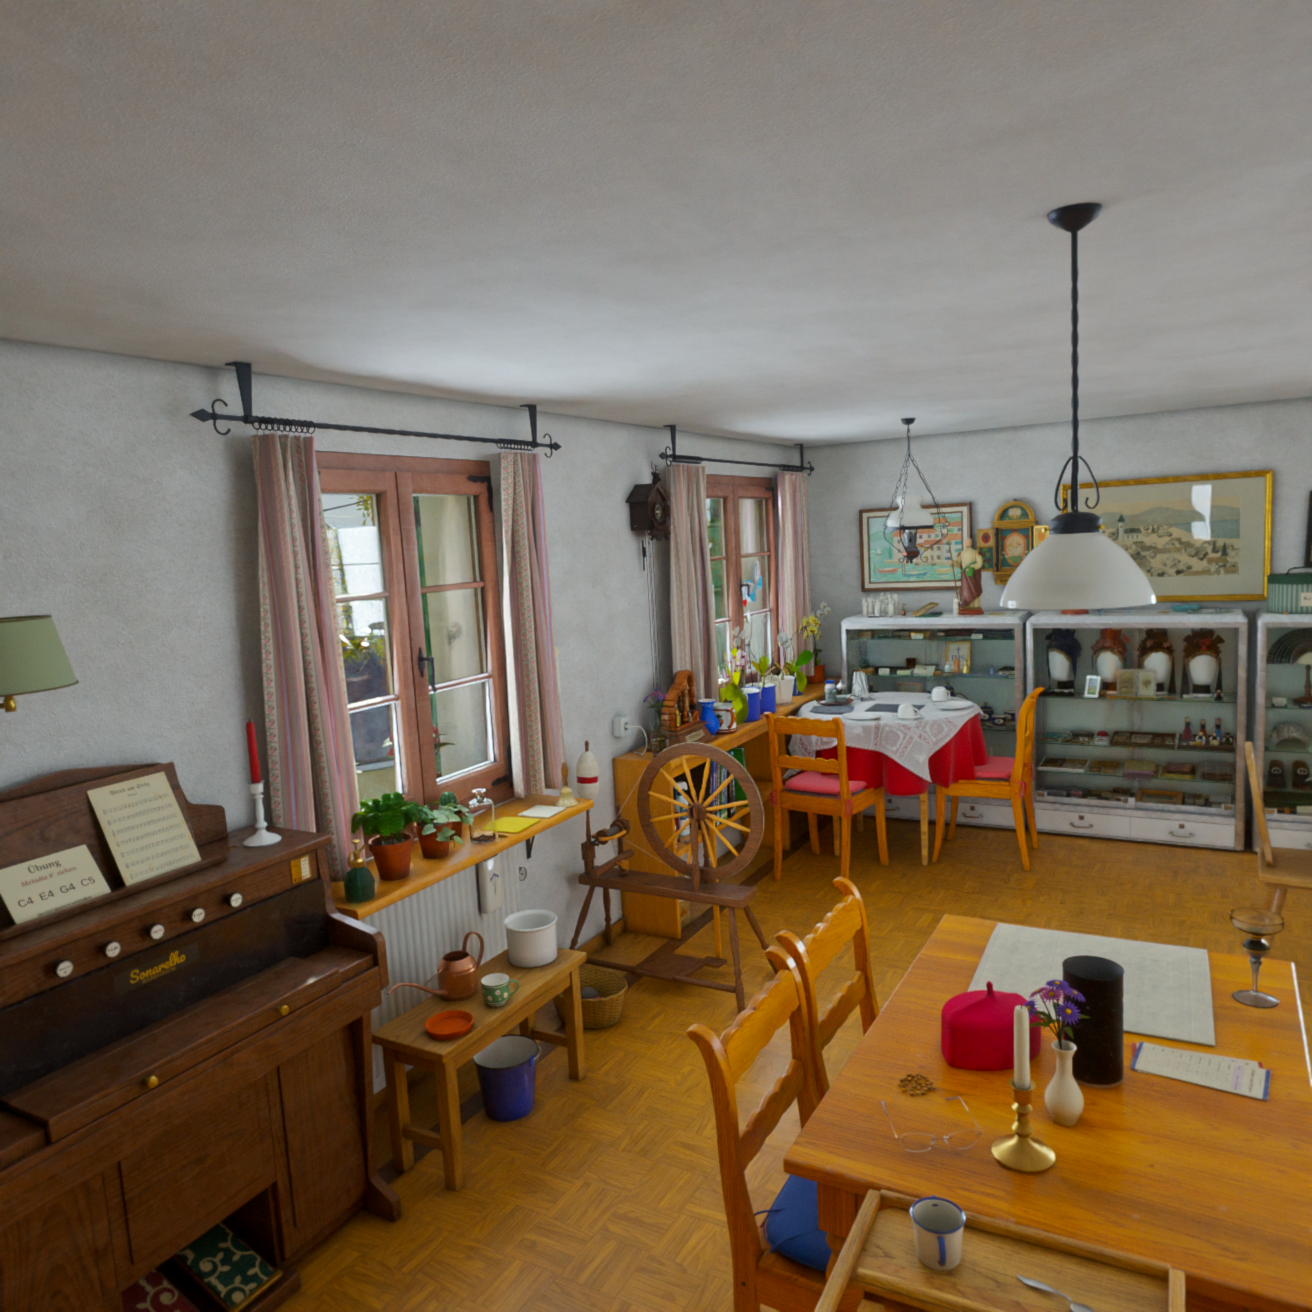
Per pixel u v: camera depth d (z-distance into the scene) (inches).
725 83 44.37
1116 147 54.92
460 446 136.56
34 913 80.81
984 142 53.09
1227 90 48.19
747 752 215.77
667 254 70.81
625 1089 124.77
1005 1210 56.33
